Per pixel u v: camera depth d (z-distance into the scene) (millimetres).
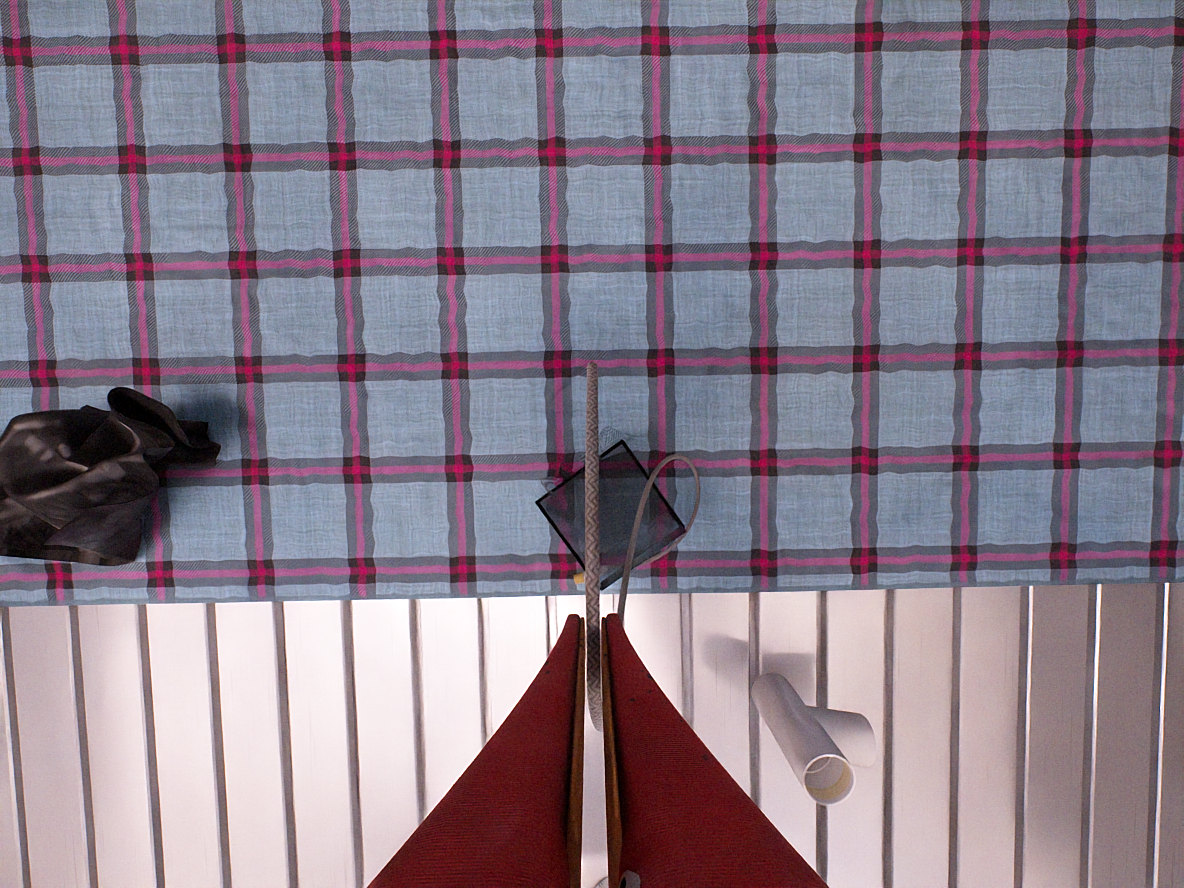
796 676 399
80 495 331
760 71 373
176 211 377
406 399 385
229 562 392
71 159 375
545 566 393
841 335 384
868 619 397
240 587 393
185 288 380
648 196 378
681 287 382
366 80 373
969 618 397
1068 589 396
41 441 337
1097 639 399
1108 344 385
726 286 382
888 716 409
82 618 394
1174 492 391
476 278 381
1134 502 392
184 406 385
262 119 374
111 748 400
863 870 408
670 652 398
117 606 394
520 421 386
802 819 405
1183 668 400
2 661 397
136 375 384
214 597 393
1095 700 402
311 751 401
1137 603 397
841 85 374
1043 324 384
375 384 385
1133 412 388
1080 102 376
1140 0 372
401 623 396
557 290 381
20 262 379
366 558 392
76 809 403
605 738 72
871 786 404
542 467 388
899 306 383
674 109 375
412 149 375
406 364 384
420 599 395
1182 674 400
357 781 415
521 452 388
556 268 380
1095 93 375
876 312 383
